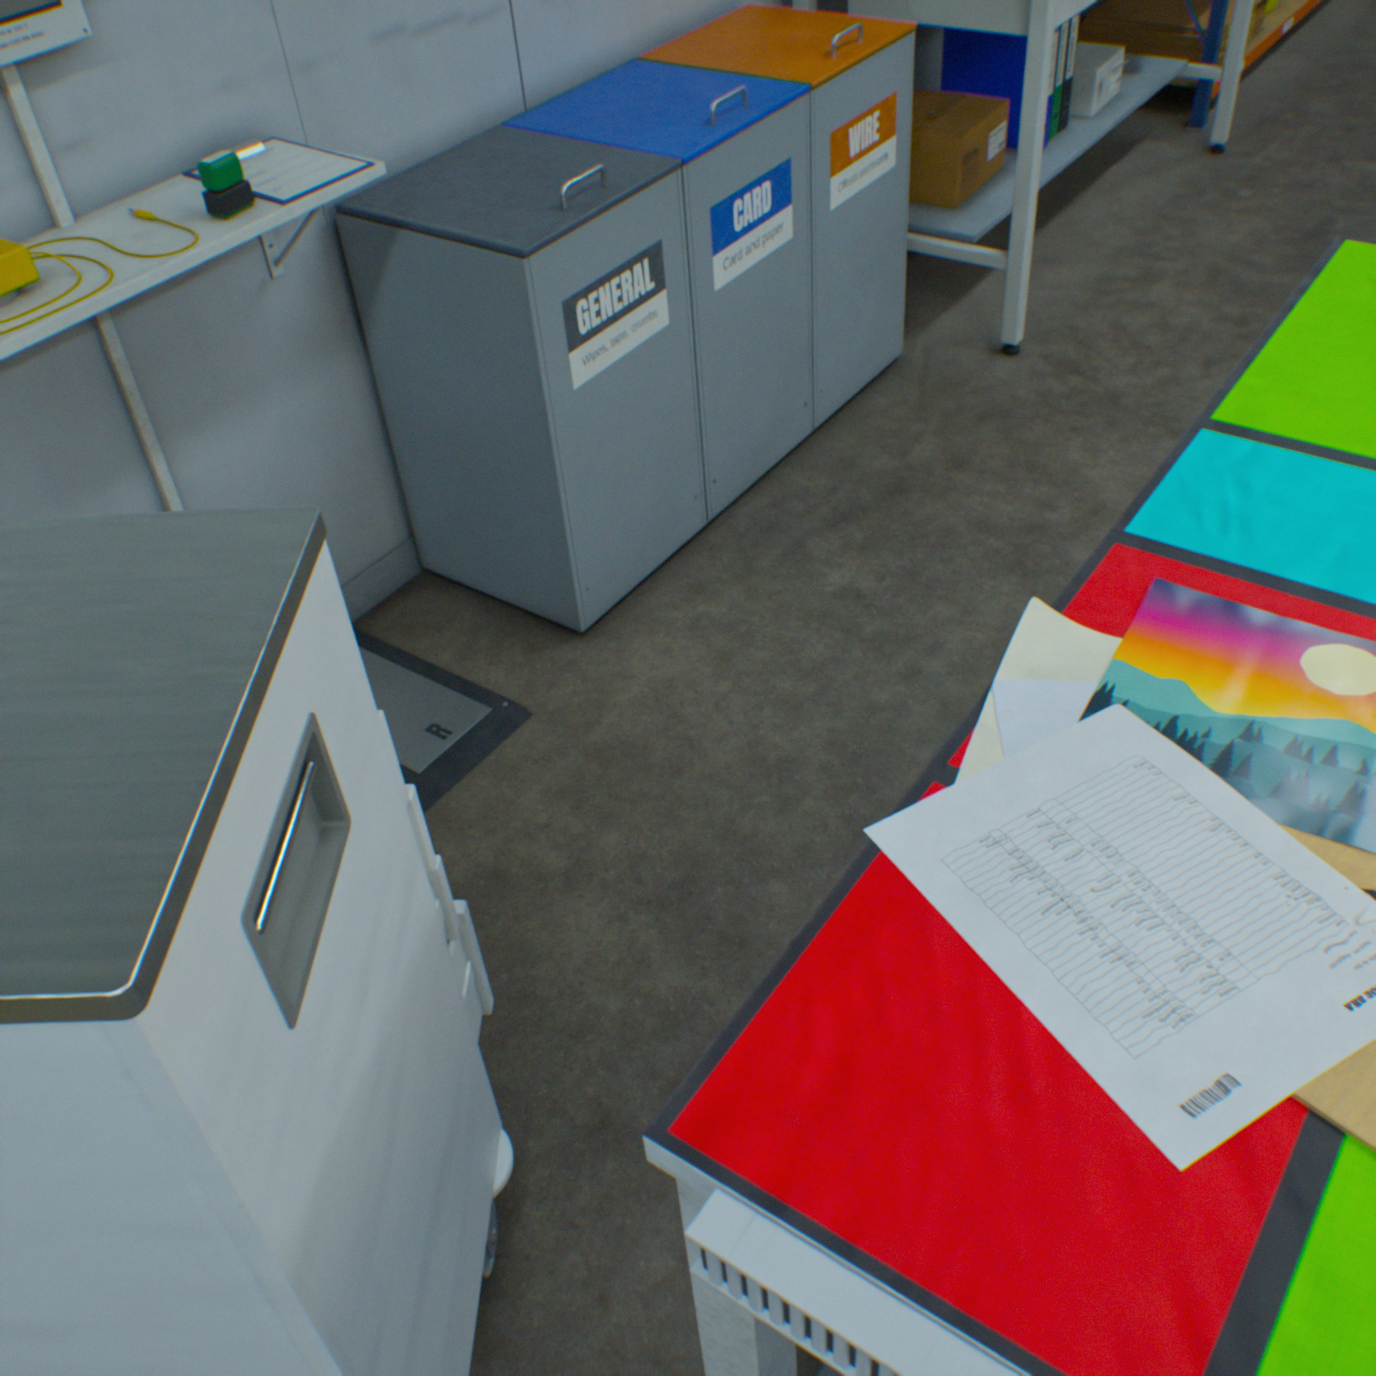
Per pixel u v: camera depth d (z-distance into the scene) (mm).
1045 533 2567
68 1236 811
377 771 1086
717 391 2501
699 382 2440
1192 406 2877
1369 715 911
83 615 879
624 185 2096
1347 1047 719
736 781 2123
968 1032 748
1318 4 4932
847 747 2164
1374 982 749
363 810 1045
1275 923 783
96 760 771
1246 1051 722
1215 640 982
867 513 2659
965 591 2449
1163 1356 613
